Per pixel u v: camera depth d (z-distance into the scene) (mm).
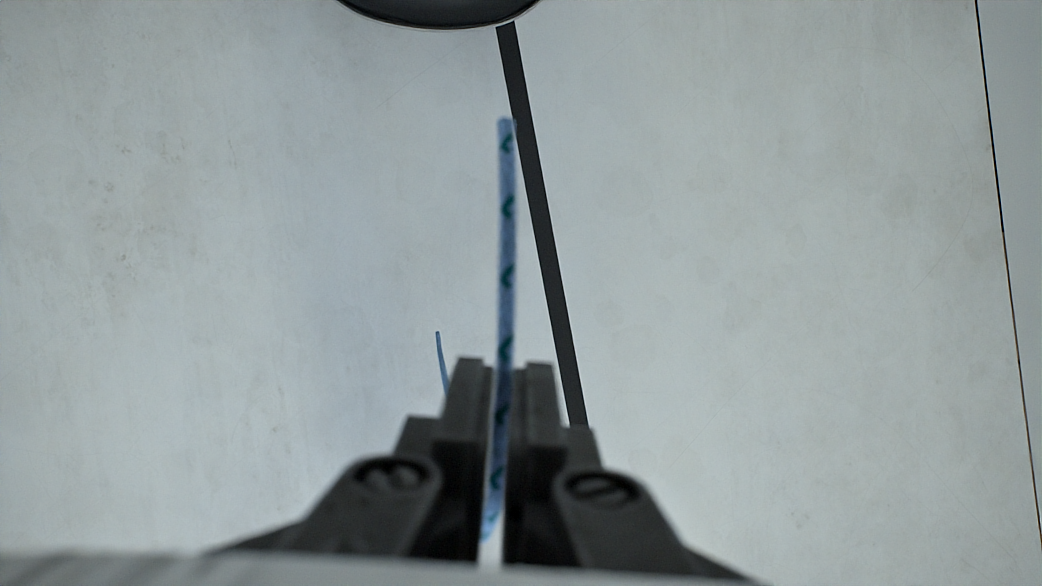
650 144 558
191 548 527
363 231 529
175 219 507
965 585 635
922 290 606
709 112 564
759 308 584
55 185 494
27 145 489
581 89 546
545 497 95
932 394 615
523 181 545
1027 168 577
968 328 616
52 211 495
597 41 545
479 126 536
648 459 578
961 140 601
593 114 549
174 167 505
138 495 518
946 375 616
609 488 91
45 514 509
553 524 86
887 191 593
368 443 541
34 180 491
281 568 56
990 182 608
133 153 500
